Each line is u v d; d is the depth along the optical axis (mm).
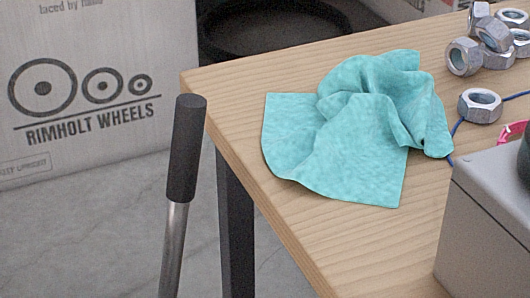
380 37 997
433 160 767
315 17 2989
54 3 1834
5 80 1891
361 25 2928
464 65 914
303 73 917
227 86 892
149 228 1944
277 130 808
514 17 1018
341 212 700
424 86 805
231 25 2932
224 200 984
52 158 2080
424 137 745
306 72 919
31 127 1998
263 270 1815
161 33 2009
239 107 853
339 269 638
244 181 777
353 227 682
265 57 952
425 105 773
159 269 1819
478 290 568
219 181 983
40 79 1931
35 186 2091
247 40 2825
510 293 531
